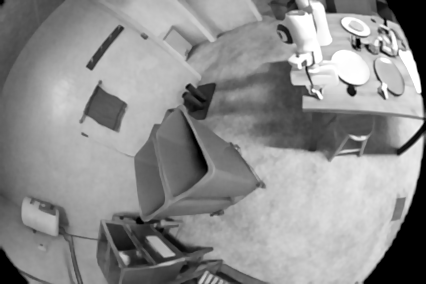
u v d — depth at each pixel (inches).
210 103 79.68
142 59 66.81
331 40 16.22
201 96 77.43
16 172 22.37
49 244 18.66
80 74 45.99
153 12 99.18
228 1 74.13
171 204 23.63
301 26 10.46
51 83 36.53
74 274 14.69
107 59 53.99
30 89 28.84
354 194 19.56
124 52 59.42
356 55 11.37
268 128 51.15
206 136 31.20
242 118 61.43
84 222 45.08
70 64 41.70
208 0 77.96
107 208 55.24
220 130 67.12
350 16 11.36
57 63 36.94
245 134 57.25
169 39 110.20
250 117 58.79
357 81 11.42
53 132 39.03
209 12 88.90
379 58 6.62
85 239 37.76
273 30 68.17
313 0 11.60
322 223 23.63
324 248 18.13
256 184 37.51
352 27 11.16
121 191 61.48
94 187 51.81
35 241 13.27
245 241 37.28
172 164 31.47
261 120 54.60
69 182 43.21
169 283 20.54
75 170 45.95
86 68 47.56
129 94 63.93
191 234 51.94
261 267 27.93
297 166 38.09
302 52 13.00
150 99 72.19
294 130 43.46
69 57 40.64
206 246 44.88
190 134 40.57
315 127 23.60
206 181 20.35
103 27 48.98
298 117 43.90
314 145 31.89
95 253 33.03
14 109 22.97
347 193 21.75
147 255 28.27
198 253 37.05
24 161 26.96
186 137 40.71
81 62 45.33
